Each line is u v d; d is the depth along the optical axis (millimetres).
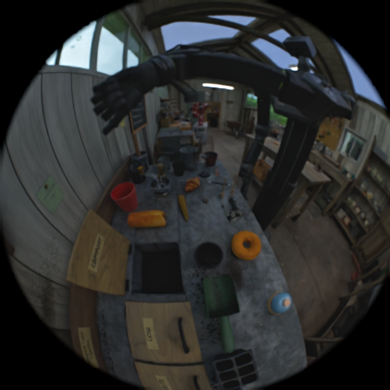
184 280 273
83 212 273
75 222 227
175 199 513
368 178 556
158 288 303
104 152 412
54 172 150
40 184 101
